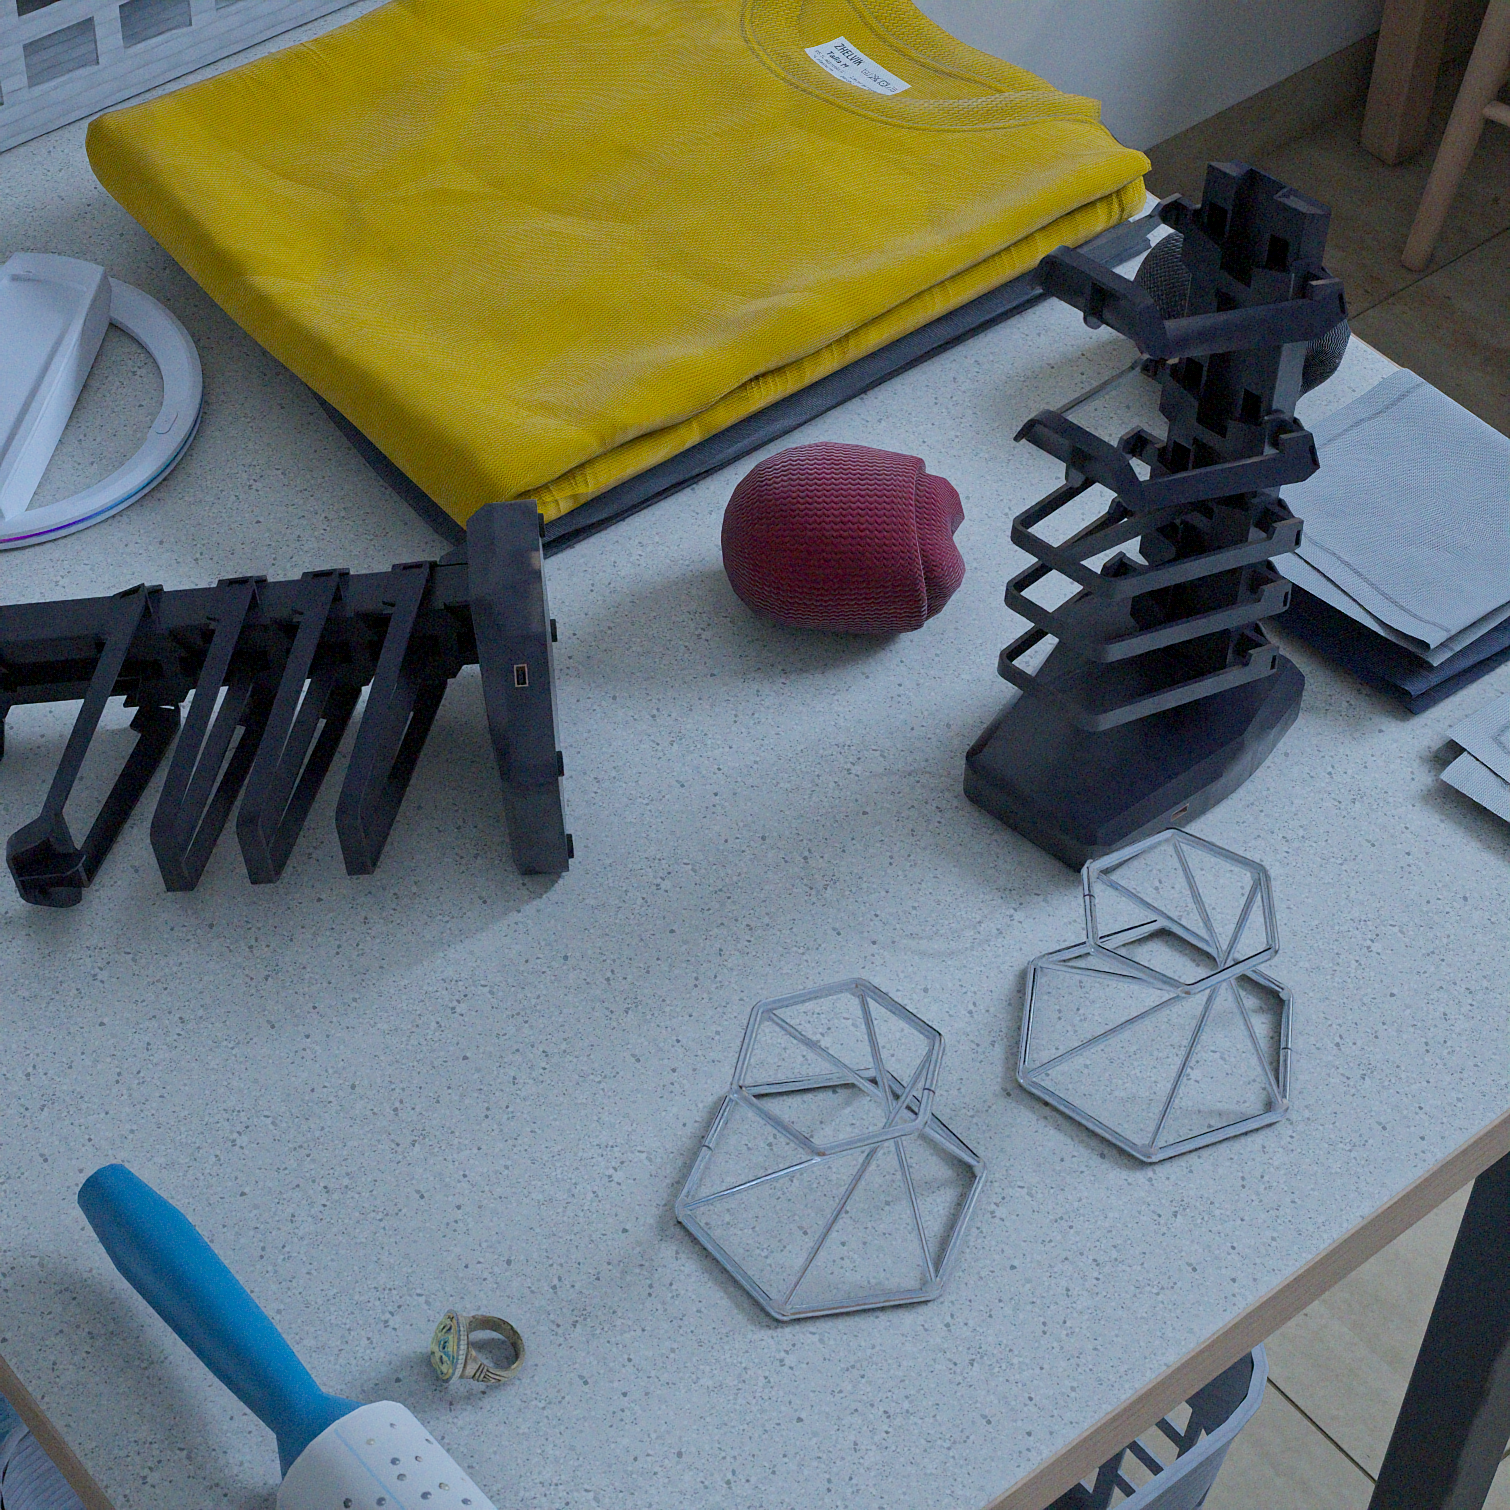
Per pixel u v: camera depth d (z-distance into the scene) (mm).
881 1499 879
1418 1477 1456
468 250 1201
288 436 1182
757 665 1103
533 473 1092
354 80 1261
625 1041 988
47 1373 903
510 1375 898
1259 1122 965
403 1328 915
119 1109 968
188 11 1317
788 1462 886
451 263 1195
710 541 1146
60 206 1278
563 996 1000
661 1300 923
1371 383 1211
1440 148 2454
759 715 1086
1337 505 1128
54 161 1298
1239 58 2523
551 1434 892
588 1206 945
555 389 1136
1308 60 2592
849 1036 991
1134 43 2416
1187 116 2525
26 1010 994
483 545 1027
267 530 1147
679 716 1085
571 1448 889
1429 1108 974
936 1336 915
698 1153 955
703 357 1136
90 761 1067
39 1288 923
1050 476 1172
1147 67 2447
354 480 1166
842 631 1102
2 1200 944
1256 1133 967
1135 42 2416
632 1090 975
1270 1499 1769
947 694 1094
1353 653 1099
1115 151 1233
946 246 1182
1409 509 1127
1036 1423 896
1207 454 1011
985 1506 879
